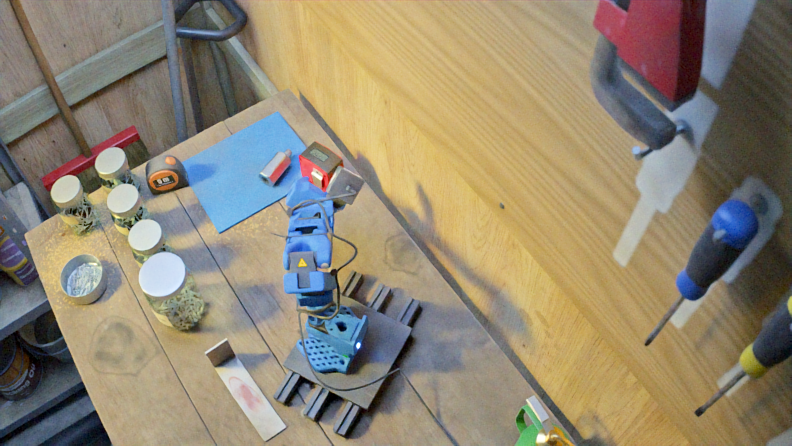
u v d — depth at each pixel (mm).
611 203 619
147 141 1960
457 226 1055
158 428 1027
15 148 1657
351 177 1028
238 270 1170
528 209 761
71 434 1766
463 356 1090
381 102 1065
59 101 1566
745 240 429
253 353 1093
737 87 419
